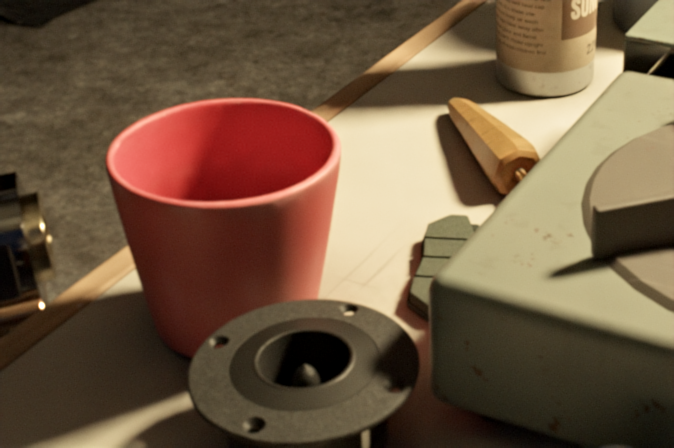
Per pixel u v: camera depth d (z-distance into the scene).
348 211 0.732
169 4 3.282
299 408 0.511
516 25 0.855
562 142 0.649
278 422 0.505
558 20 0.847
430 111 0.851
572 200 0.595
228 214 0.553
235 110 0.647
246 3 3.291
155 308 0.597
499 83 0.892
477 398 0.545
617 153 0.631
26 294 1.586
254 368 0.532
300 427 0.502
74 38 3.075
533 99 0.869
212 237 0.558
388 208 0.736
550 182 0.610
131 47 3.027
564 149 0.641
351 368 0.533
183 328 0.592
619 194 0.595
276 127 0.645
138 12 3.230
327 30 3.129
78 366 0.601
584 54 0.868
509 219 0.579
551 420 0.532
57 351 0.612
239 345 0.549
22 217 1.577
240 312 0.583
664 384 0.500
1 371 0.598
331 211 0.603
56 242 2.241
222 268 0.568
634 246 0.550
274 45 3.043
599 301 0.520
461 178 0.768
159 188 0.633
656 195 0.549
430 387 0.589
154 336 0.623
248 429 0.505
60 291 2.104
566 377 0.520
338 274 0.673
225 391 0.522
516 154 0.736
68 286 2.118
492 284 0.531
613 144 0.646
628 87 0.708
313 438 0.497
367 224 0.719
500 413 0.542
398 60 0.926
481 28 0.983
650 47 0.779
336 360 0.556
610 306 0.517
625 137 0.653
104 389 0.586
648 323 0.507
